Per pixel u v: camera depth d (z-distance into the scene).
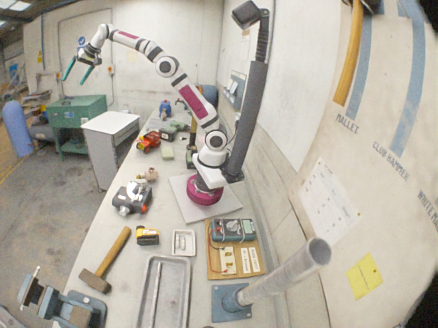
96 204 1.701
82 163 2.298
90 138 1.422
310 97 0.370
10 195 1.517
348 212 0.196
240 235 0.517
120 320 0.294
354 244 0.154
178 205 0.689
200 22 1.608
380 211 0.114
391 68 0.076
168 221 0.627
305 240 0.329
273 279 0.191
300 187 0.388
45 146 2.628
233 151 0.523
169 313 0.330
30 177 1.886
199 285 0.413
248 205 0.706
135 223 0.606
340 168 0.242
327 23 0.221
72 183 1.925
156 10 1.551
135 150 1.046
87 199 1.742
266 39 0.321
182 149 1.087
